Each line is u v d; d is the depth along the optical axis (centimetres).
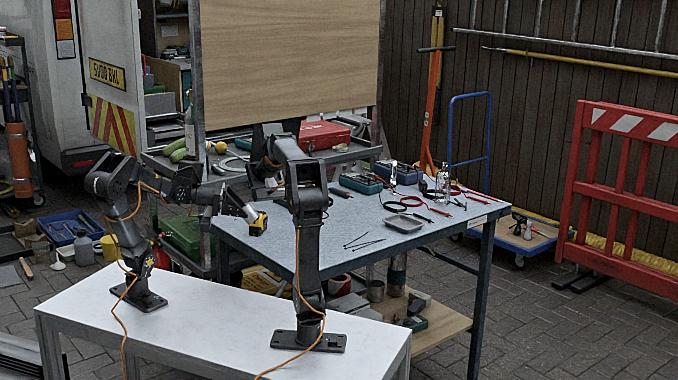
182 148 270.3
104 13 361.4
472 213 236.8
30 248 382.4
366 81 275.0
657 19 345.9
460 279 363.2
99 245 393.3
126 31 340.9
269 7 234.9
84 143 427.3
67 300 181.3
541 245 368.9
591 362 288.7
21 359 242.5
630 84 364.5
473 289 352.4
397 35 497.1
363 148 293.9
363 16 264.3
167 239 274.3
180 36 533.4
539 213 430.5
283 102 250.4
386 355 159.9
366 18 265.6
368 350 161.8
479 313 260.8
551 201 420.4
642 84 359.4
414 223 223.9
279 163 176.2
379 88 280.4
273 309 179.8
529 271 374.8
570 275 362.7
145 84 361.5
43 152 459.7
